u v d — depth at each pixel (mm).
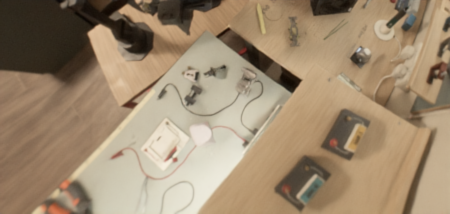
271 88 793
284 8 828
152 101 727
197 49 849
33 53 1201
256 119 732
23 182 1078
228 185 303
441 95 382
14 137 1180
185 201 562
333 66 727
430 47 453
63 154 1147
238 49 1656
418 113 449
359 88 688
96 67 1464
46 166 1115
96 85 1393
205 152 655
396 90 667
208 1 520
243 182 307
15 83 1340
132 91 871
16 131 1196
